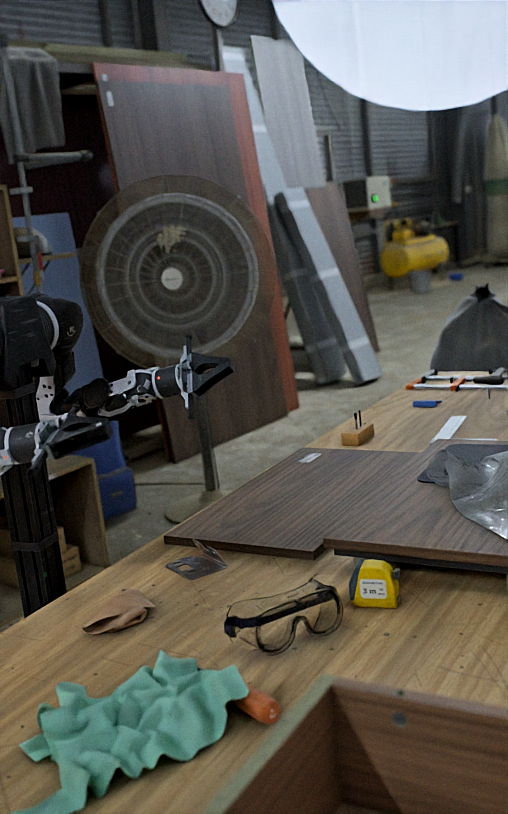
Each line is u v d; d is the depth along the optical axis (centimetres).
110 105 479.7
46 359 164.8
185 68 542.1
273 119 702.1
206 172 536.6
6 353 154.7
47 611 154.2
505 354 430.4
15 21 842.8
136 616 145.0
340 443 238.1
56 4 878.1
